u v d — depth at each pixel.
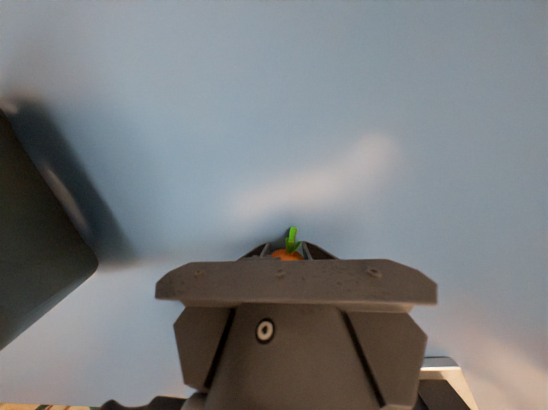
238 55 0.114
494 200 0.107
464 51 0.093
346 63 0.104
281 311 0.051
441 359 0.136
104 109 0.142
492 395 0.139
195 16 0.113
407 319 0.055
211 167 0.137
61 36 0.134
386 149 0.111
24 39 0.141
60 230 0.141
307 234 0.135
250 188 0.135
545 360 0.124
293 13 0.103
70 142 0.157
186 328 0.059
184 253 0.163
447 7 0.091
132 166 0.150
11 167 0.123
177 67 0.123
